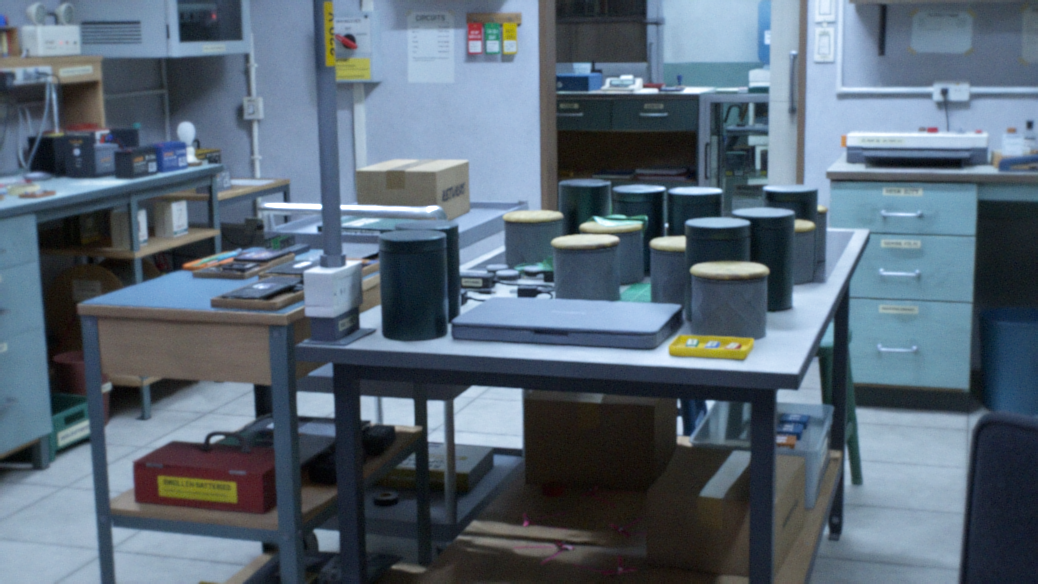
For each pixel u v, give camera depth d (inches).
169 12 200.90
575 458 128.57
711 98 265.50
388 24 220.93
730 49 343.48
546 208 218.62
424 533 118.83
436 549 126.80
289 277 99.95
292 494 93.75
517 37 215.33
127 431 180.01
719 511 107.50
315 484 102.62
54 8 204.73
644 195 113.93
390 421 182.80
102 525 98.59
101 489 98.07
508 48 214.93
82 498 154.57
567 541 115.70
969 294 177.68
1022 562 51.00
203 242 237.26
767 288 98.77
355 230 125.86
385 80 222.74
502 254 125.51
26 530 144.94
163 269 217.65
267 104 229.34
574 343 89.58
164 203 192.75
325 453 104.29
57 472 163.77
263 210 121.99
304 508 97.55
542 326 90.02
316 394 196.71
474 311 94.84
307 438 111.95
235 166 233.00
